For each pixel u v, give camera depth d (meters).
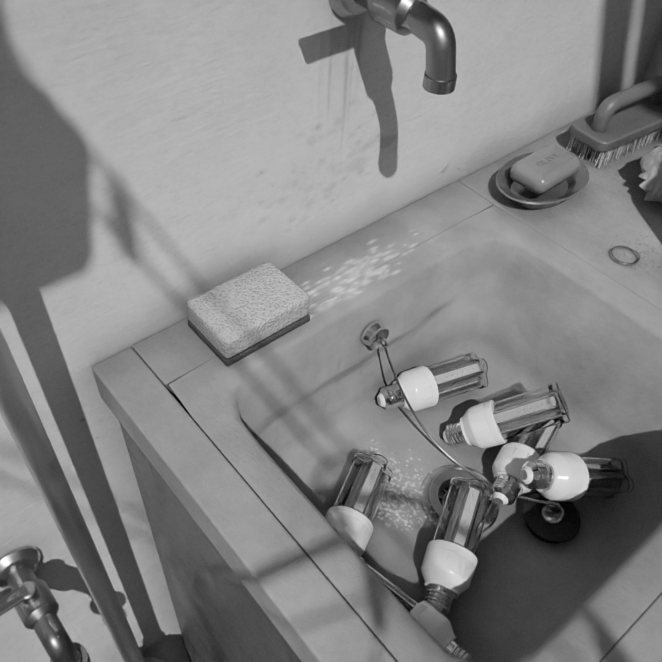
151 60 0.488
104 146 0.503
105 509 0.771
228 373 0.622
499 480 0.712
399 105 0.690
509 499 0.703
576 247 0.761
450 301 0.803
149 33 0.475
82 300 0.574
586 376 0.769
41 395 0.607
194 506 0.548
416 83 0.687
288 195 0.661
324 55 0.588
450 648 0.587
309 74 0.589
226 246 0.647
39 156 0.476
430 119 0.736
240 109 0.564
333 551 0.513
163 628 1.050
